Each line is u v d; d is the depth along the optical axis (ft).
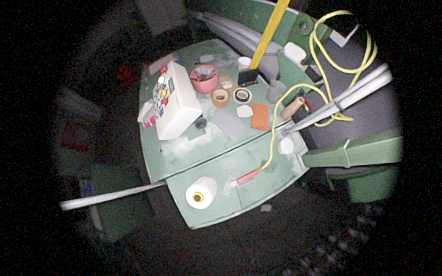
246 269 2.715
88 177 1.400
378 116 0.505
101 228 1.042
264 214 3.756
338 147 0.690
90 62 3.681
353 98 0.380
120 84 6.281
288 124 1.645
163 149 1.546
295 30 0.715
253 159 1.503
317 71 0.812
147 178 4.177
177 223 3.614
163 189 4.070
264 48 1.146
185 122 1.215
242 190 1.388
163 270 2.433
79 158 2.844
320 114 0.807
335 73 1.034
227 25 1.639
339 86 1.043
